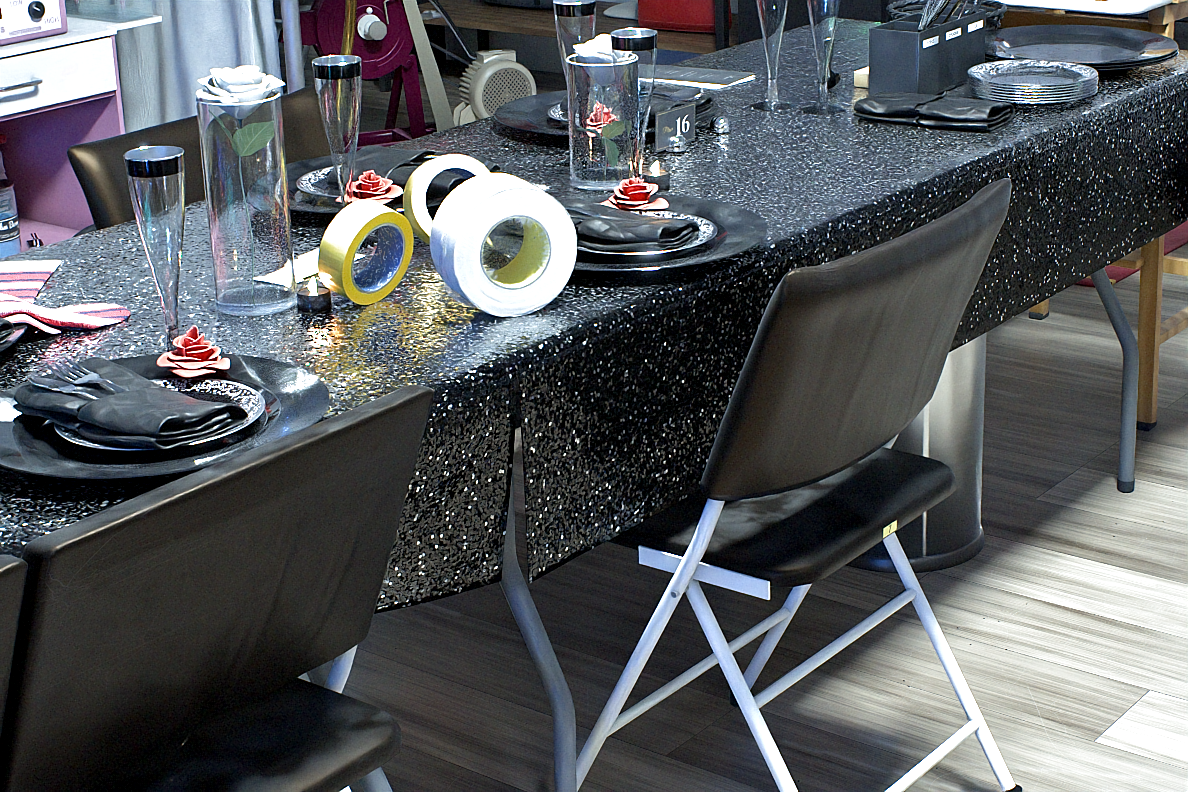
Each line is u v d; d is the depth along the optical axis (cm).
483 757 287.1
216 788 193.3
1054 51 345.7
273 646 193.7
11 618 161.4
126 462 187.5
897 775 279.0
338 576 196.1
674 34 648.2
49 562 161.3
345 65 246.4
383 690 306.4
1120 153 320.2
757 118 313.3
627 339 227.9
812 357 224.8
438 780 281.7
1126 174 323.5
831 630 319.9
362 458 188.2
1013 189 294.0
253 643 190.1
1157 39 346.4
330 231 226.4
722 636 242.9
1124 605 324.7
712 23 642.7
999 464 380.6
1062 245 310.1
